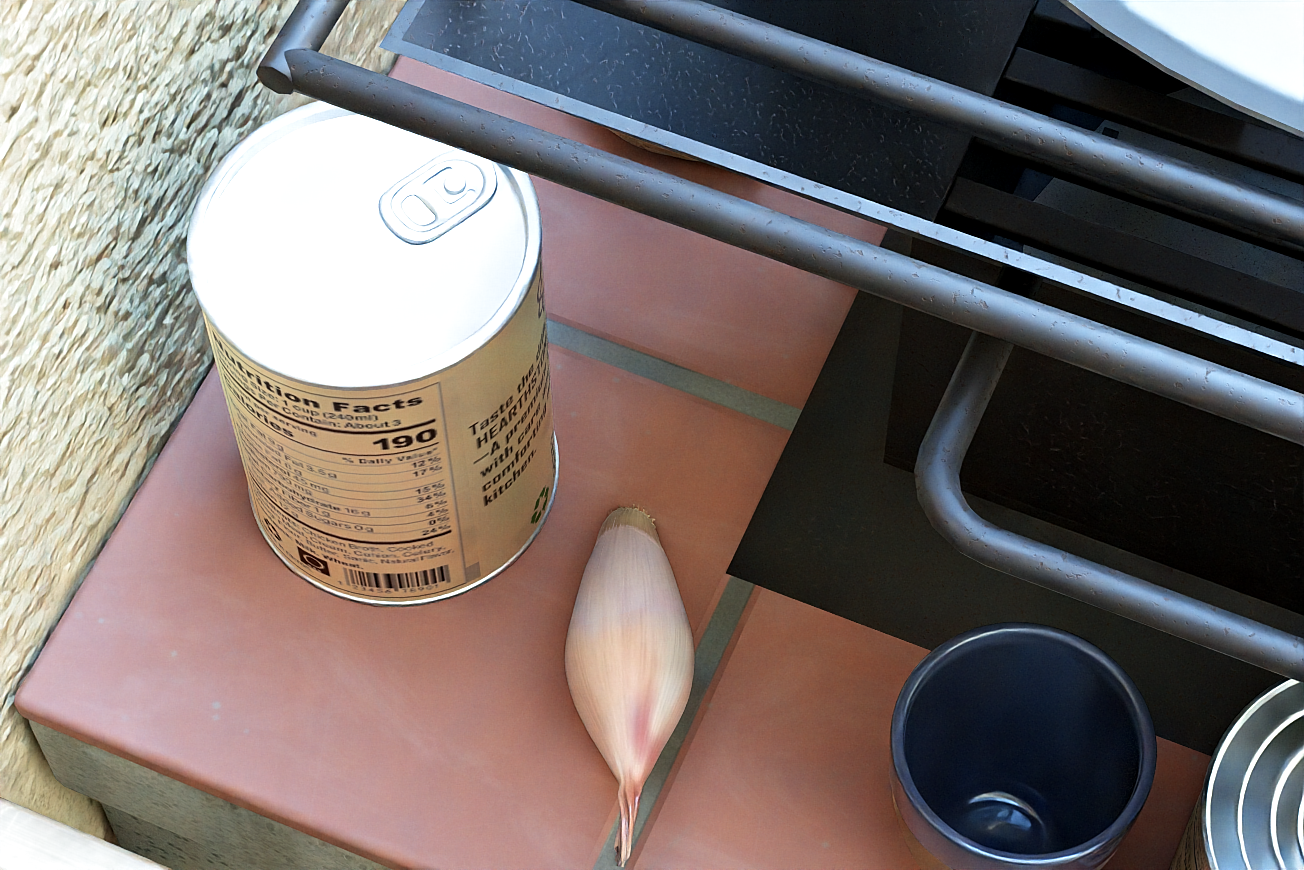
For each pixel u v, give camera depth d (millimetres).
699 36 487
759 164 477
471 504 681
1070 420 649
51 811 762
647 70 541
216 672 705
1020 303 454
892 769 623
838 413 730
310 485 667
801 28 579
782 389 747
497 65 510
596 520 727
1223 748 596
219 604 715
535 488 707
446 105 475
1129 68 759
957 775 676
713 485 732
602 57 531
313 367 627
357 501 667
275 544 718
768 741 694
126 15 634
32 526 684
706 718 698
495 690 702
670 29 489
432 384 627
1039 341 453
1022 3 642
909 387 666
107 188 657
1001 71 635
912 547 703
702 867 678
